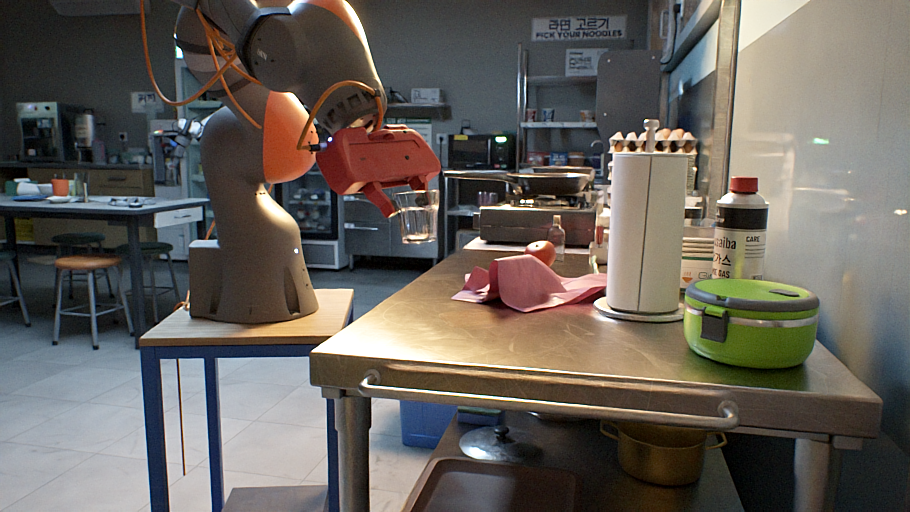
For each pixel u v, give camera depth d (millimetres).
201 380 3152
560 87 5746
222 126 1331
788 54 2493
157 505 1297
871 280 1514
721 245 1016
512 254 1580
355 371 813
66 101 6870
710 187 1934
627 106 2859
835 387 716
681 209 981
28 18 6820
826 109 2274
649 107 2840
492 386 776
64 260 3595
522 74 5801
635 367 775
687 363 791
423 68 5987
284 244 1384
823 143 1609
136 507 2048
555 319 988
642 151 2571
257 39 871
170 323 1344
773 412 710
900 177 1456
